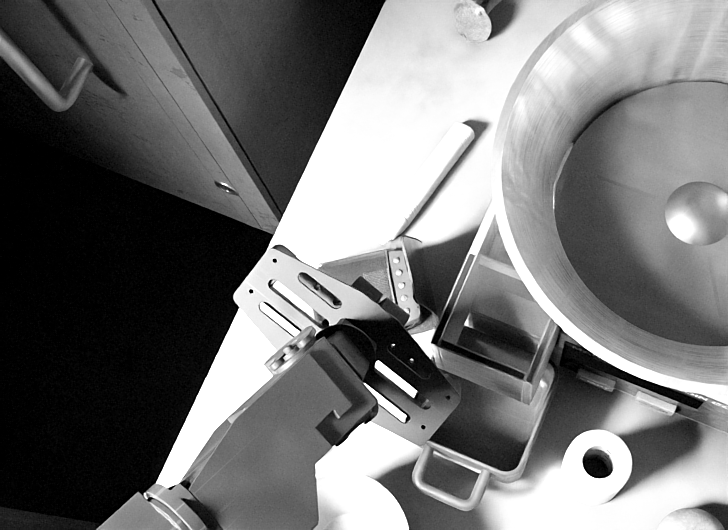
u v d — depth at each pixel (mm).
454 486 818
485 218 706
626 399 819
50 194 1925
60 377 1832
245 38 868
